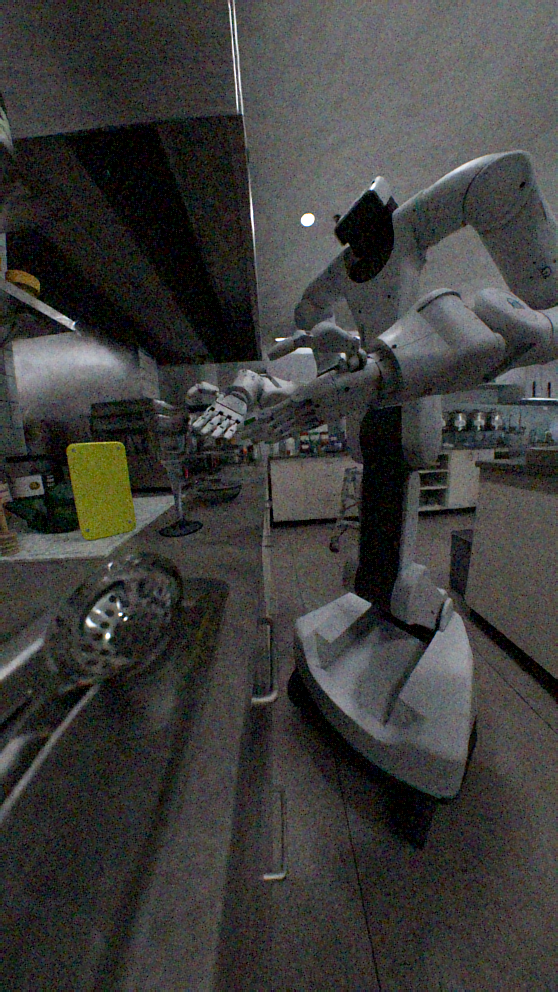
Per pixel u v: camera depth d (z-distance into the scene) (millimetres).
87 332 827
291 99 912
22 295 376
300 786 554
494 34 755
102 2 433
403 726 453
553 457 684
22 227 462
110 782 64
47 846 50
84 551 253
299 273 2267
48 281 645
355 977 311
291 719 742
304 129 1041
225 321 2074
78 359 785
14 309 395
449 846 405
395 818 462
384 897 360
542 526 733
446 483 2661
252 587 182
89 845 50
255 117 983
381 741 441
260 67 807
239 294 1811
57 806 57
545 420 3443
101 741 77
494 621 926
